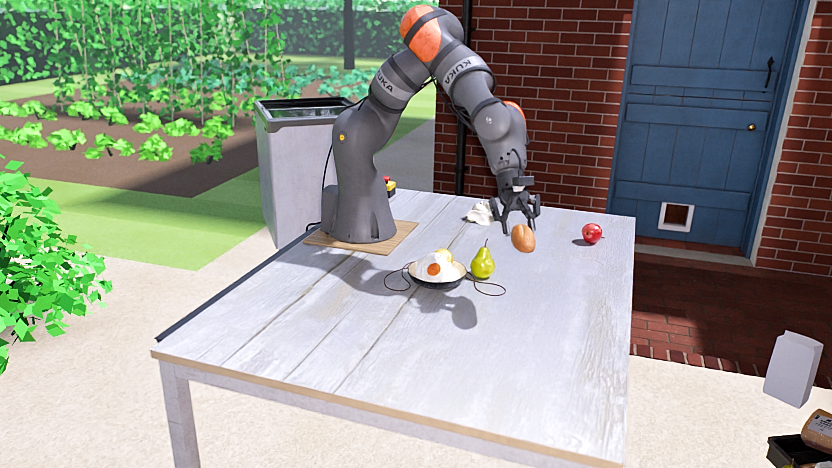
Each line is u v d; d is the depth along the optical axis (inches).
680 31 164.42
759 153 168.57
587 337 61.16
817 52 146.07
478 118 63.30
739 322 138.48
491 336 61.07
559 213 95.44
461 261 77.93
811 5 146.21
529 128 172.99
